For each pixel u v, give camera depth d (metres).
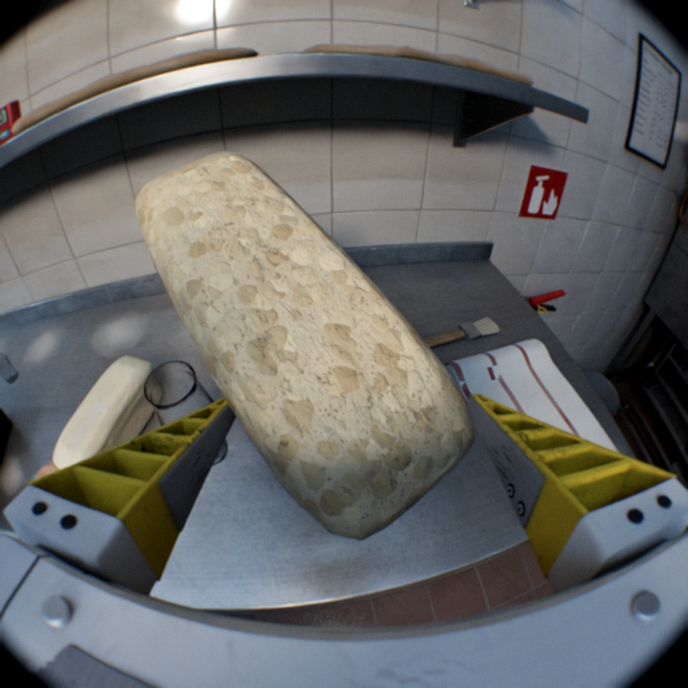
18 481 0.337
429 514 0.368
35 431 0.413
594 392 0.492
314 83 0.472
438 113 0.542
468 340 0.587
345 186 0.631
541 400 0.481
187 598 0.278
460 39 0.424
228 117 0.486
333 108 0.513
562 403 0.474
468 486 0.392
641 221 0.808
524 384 0.506
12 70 0.232
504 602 0.849
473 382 0.506
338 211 0.669
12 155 0.225
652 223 0.820
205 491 0.385
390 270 0.755
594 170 0.658
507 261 0.846
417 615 0.859
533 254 0.843
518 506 0.073
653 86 0.426
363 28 0.403
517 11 0.361
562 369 0.535
